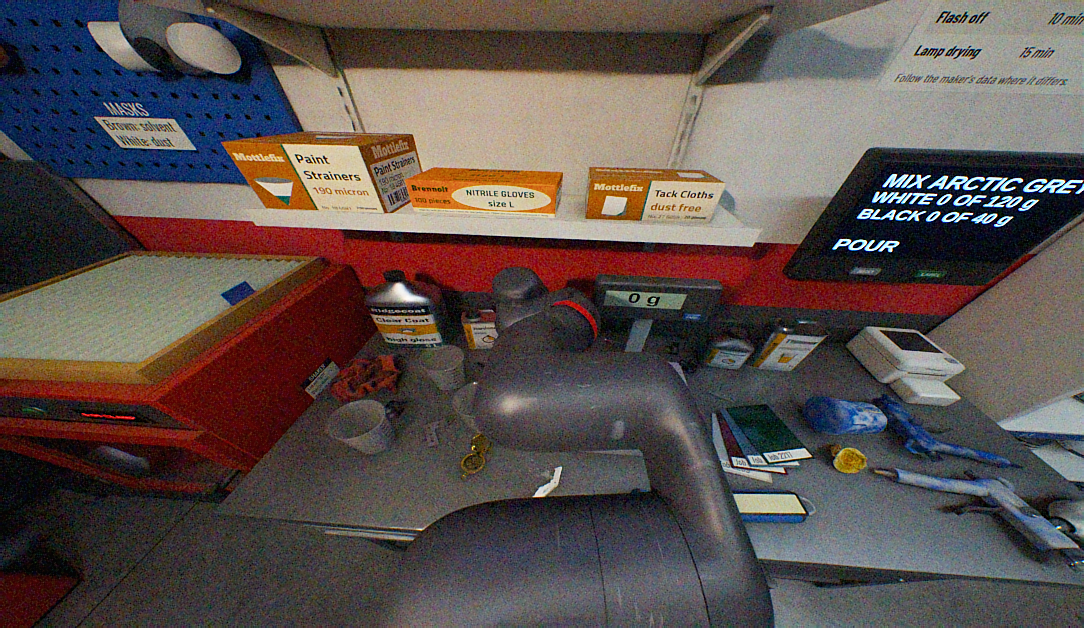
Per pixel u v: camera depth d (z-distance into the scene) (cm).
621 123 59.8
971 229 57.1
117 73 59.1
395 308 76.9
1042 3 45.3
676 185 50.5
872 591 109.4
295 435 67.1
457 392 77.7
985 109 54.6
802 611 104.8
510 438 19.8
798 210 69.8
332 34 53.2
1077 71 50.2
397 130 63.4
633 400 19.6
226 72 52.9
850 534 53.7
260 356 65.2
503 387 20.2
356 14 42.1
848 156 61.3
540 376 20.4
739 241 51.3
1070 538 53.9
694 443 18.2
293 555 114.6
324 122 63.2
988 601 107.8
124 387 50.8
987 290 80.5
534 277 49.1
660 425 19.4
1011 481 61.9
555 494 58.2
